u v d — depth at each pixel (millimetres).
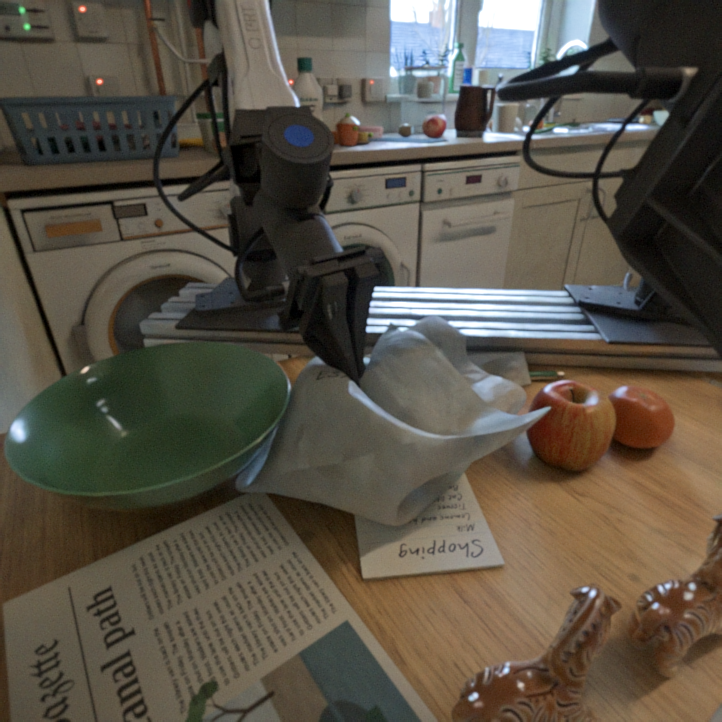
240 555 357
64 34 1478
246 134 453
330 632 305
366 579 344
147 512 381
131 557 356
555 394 435
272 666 288
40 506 414
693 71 172
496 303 716
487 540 371
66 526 394
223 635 304
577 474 440
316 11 1798
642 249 195
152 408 502
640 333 592
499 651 301
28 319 1071
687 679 285
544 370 607
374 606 328
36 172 1096
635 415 447
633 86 173
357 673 283
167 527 392
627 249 194
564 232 2148
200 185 529
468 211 1775
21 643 300
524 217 1986
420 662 295
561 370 607
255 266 651
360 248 401
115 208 1218
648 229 194
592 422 413
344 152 1439
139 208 1245
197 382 517
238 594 329
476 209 1790
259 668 287
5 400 690
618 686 282
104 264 1263
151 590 332
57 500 420
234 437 478
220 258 1408
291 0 1743
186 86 1691
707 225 172
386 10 1922
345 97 1920
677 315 614
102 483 422
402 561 355
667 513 398
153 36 1539
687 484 427
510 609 325
